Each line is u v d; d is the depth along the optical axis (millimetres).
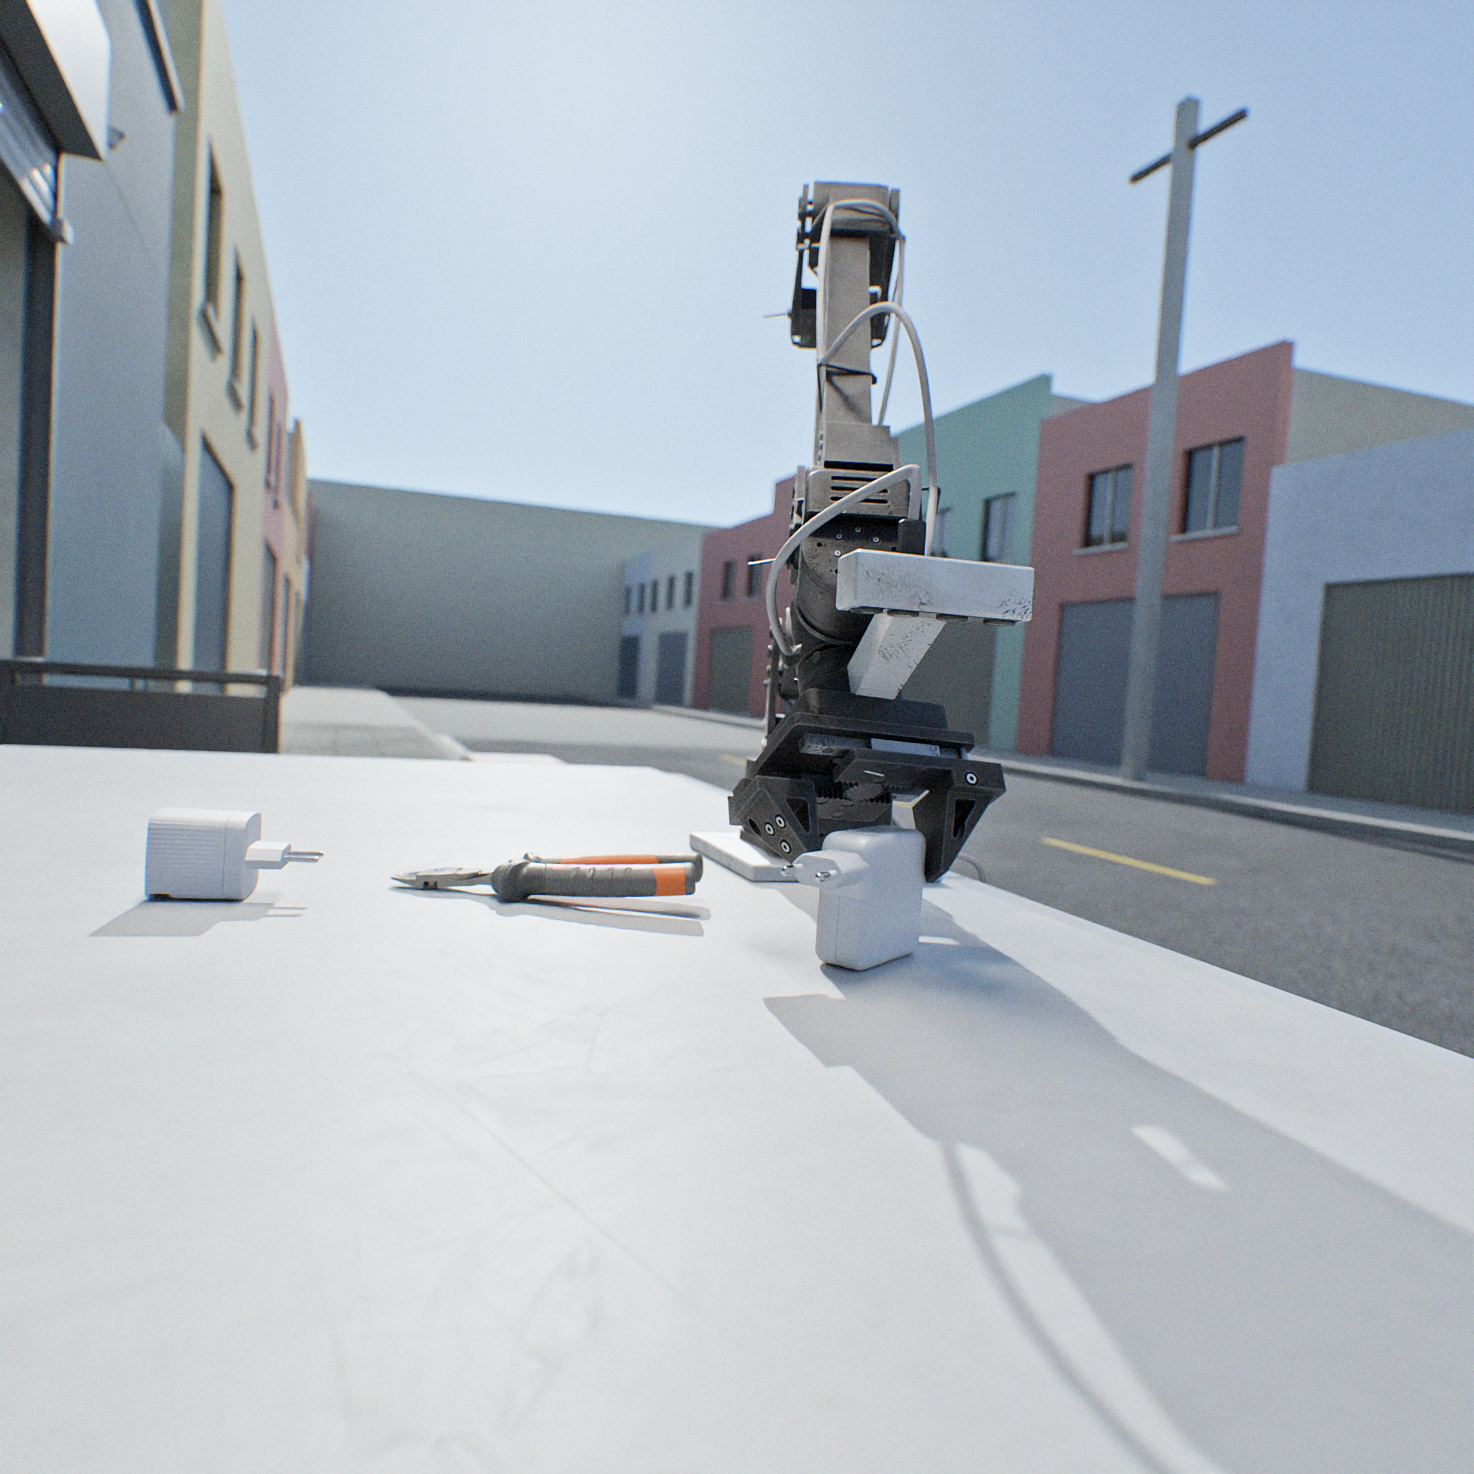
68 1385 202
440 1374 212
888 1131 344
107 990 434
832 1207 291
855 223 878
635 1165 308
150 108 5421
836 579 546
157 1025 397
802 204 898
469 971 494
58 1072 348
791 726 547
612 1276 251
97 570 4714
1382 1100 401
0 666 1959
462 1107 341
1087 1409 214
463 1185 290
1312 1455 205
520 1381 212
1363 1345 242
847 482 566
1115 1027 471
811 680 595
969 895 763
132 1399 200
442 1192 285
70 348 4088
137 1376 206
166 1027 396
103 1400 199
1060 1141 344
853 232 878
